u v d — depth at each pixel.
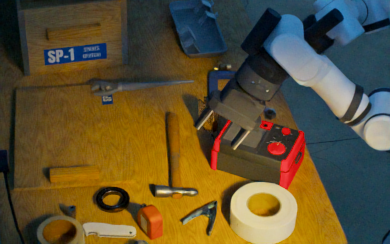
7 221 2.052
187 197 2.130
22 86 2.464
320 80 1.708
